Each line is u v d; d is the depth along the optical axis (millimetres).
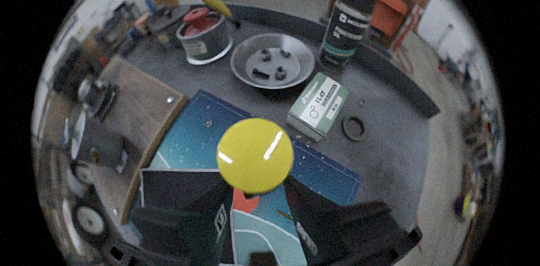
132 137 219
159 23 246
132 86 260
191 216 51
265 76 247
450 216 741
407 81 227
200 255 51
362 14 135
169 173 216
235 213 200
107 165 169
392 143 228
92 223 491
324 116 199
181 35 237
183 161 223
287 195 110
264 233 191
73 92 945
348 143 230
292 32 313
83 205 491
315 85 214
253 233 191
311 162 220
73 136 87
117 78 280
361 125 239
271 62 265
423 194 928
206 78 273
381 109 249
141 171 206
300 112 201
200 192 208
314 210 68
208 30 215
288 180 106
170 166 221
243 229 193
